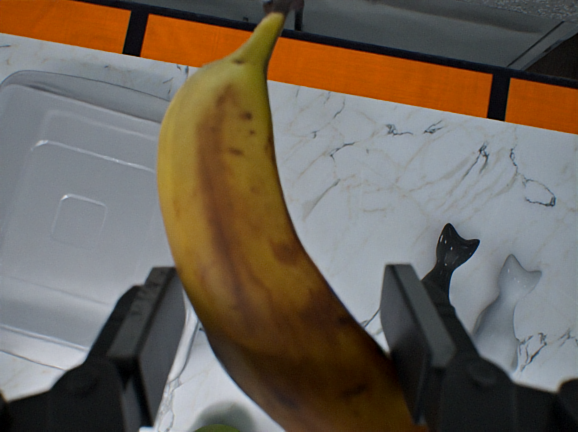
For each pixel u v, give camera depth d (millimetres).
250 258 104
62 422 70
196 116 111
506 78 463
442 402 74
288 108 457
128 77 457
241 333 102
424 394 91
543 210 450
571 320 441
